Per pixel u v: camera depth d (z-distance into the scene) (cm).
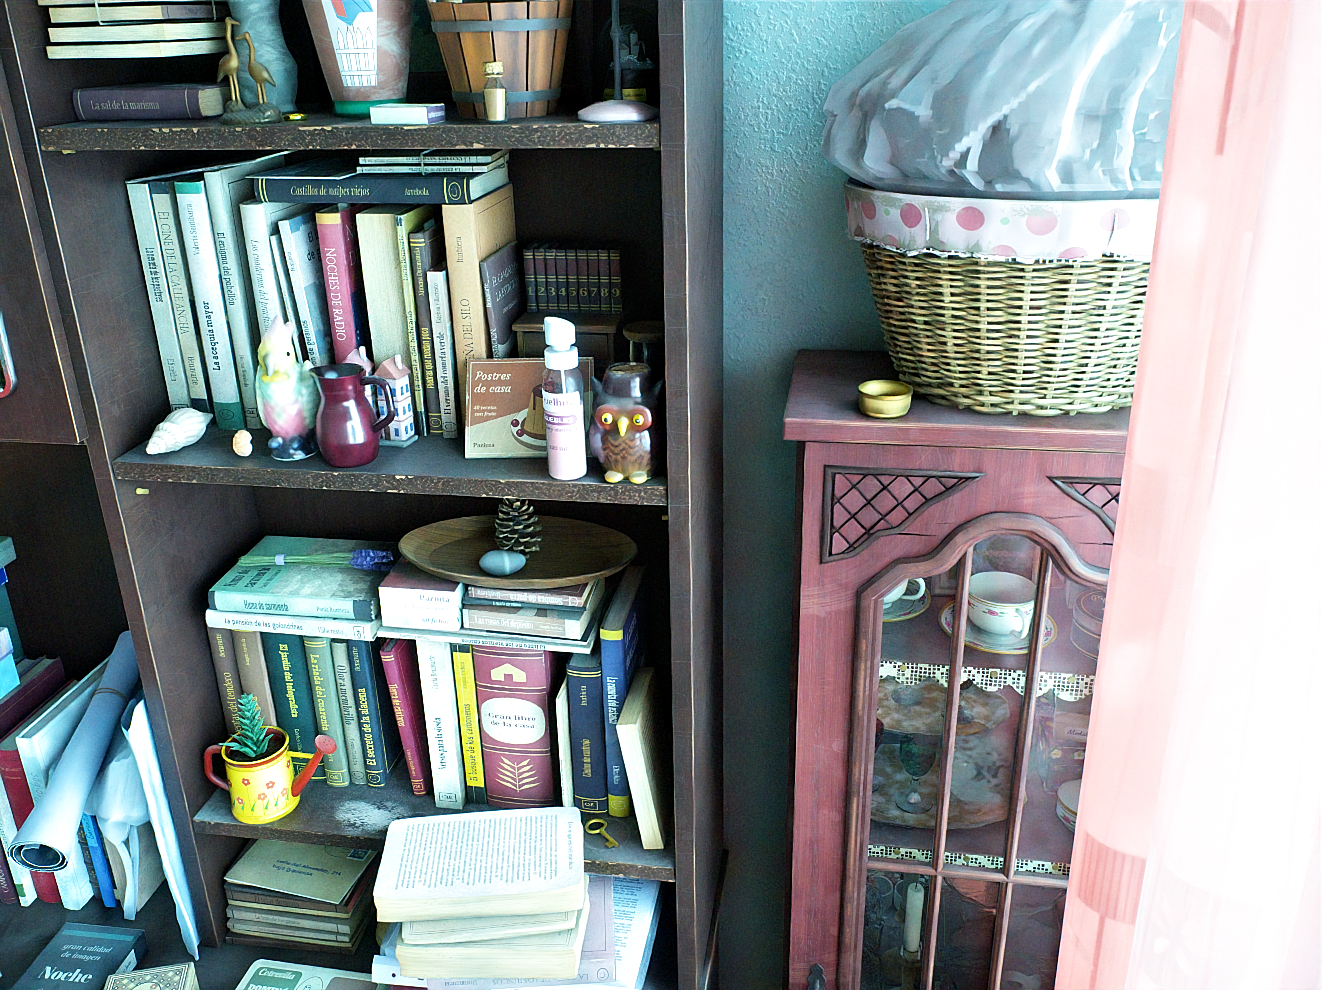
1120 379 106.4
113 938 141.9
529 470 113.7
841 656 117.4
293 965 135.8
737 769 154.1
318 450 120.3
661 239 125.8
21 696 151.6
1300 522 61.7
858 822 124.1
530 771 134.3
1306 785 67.5
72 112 110.6
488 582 123.7
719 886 152.3
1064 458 105.3
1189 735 71.0
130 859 142.7
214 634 137.3
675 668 116.5
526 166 125.2
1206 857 72.0
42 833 129.5
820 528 112.3
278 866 143.9
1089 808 97.0
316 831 134.2
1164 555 84.5
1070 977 103.8
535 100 103.3
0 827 146.9
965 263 100.6
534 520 131.3
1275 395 60.5
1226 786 69.5
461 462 116.2
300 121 105.9
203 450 121.2
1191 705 70.4
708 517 123.9
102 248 116.0
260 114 103.6
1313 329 58.1
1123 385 106.2
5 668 149.8
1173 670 87.5
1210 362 78.2
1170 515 83.3
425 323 118.8
